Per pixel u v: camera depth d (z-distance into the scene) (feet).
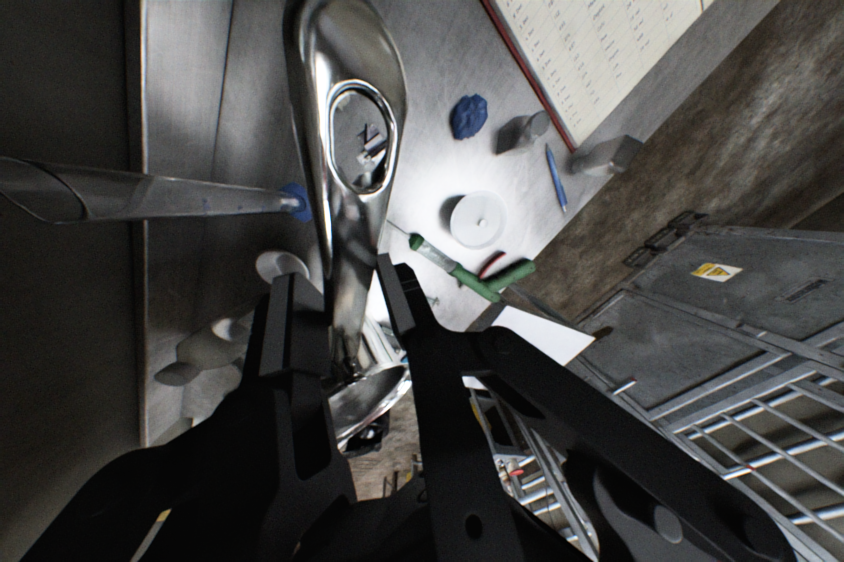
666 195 4.275
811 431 2.664
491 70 0.829
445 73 0.814
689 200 4.426
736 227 4.119
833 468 3.680
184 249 0.947
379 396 0.493
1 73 0.411
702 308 4.031
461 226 0.944
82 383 0.884
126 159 0.645
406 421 8.192
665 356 4.148
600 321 5.496
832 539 3.447
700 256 4.421
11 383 0.670
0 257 0.524
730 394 4.696
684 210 4.551
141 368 1.107
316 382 0.178
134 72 0.550
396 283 0.189
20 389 0.699
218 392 1.655
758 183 4.447
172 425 1.806
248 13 0.666
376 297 1.367
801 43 3.157
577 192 1.169
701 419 3.400
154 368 1.167
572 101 0.895
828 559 3.229
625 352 4.726
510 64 0.828
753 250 3.833
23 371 0.682
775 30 3.021
